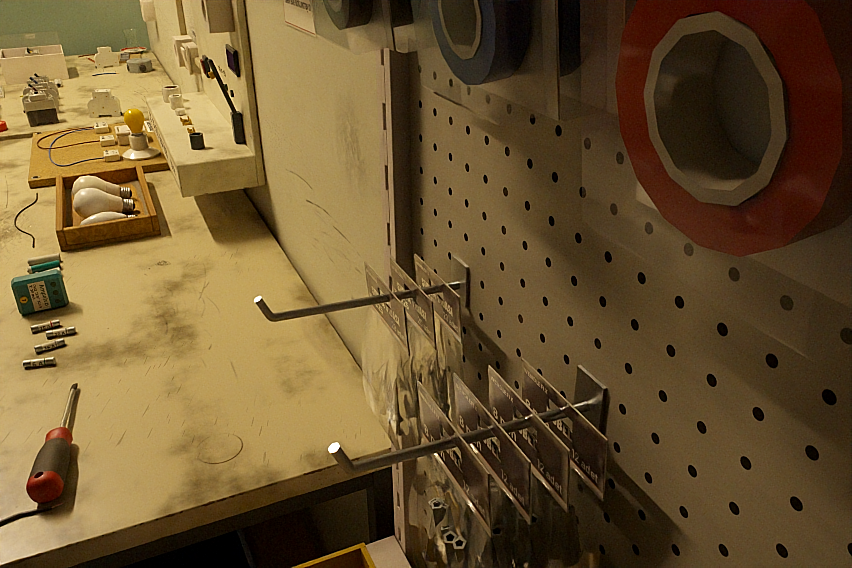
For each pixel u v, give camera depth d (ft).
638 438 1.201
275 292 3.723
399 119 1.815
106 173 5.075
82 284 3.825
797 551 0.932
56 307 3.592
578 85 0.966
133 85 8.068
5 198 4.970
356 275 2.970
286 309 3.566
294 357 3.187
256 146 4.255
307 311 1.588
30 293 3.496
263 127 4.110
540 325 1.426
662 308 1.080
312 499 2.640
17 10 9.556
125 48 9.869
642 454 1.200
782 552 0.956
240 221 4.564
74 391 2.936
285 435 2.719
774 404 0.918
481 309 1.661
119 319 3.496
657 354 1.112
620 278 1.159
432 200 1.796
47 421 2.808
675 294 1.047
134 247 4.233
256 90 4.082
